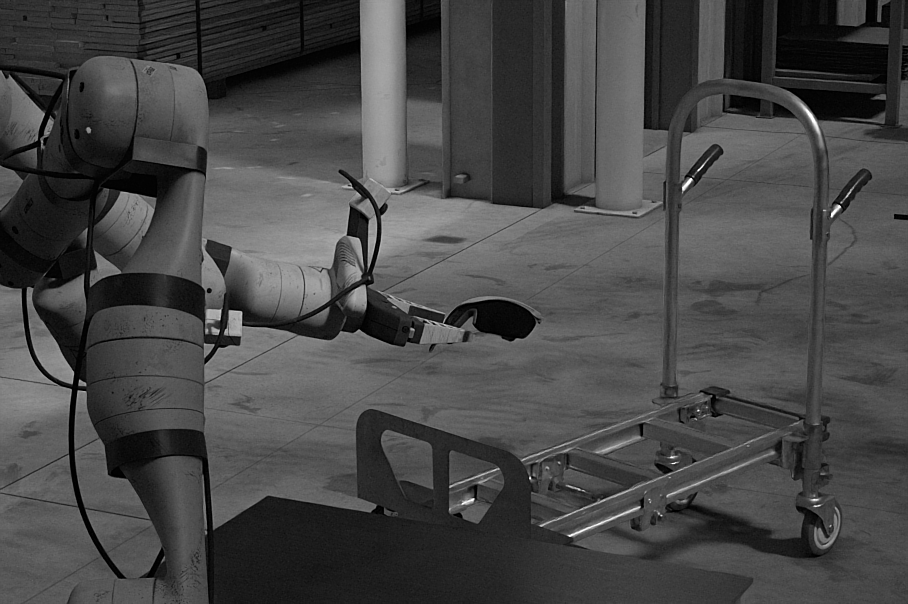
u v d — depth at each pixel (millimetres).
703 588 2314
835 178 8151
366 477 4037
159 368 1629
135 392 1622
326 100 9894
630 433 4491
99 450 5175
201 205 1694
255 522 2514
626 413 5421
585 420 5370
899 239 7197
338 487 4915
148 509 1631
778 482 4926
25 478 4988
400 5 7848
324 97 9973
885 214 7558
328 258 6999
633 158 7562
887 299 6460
